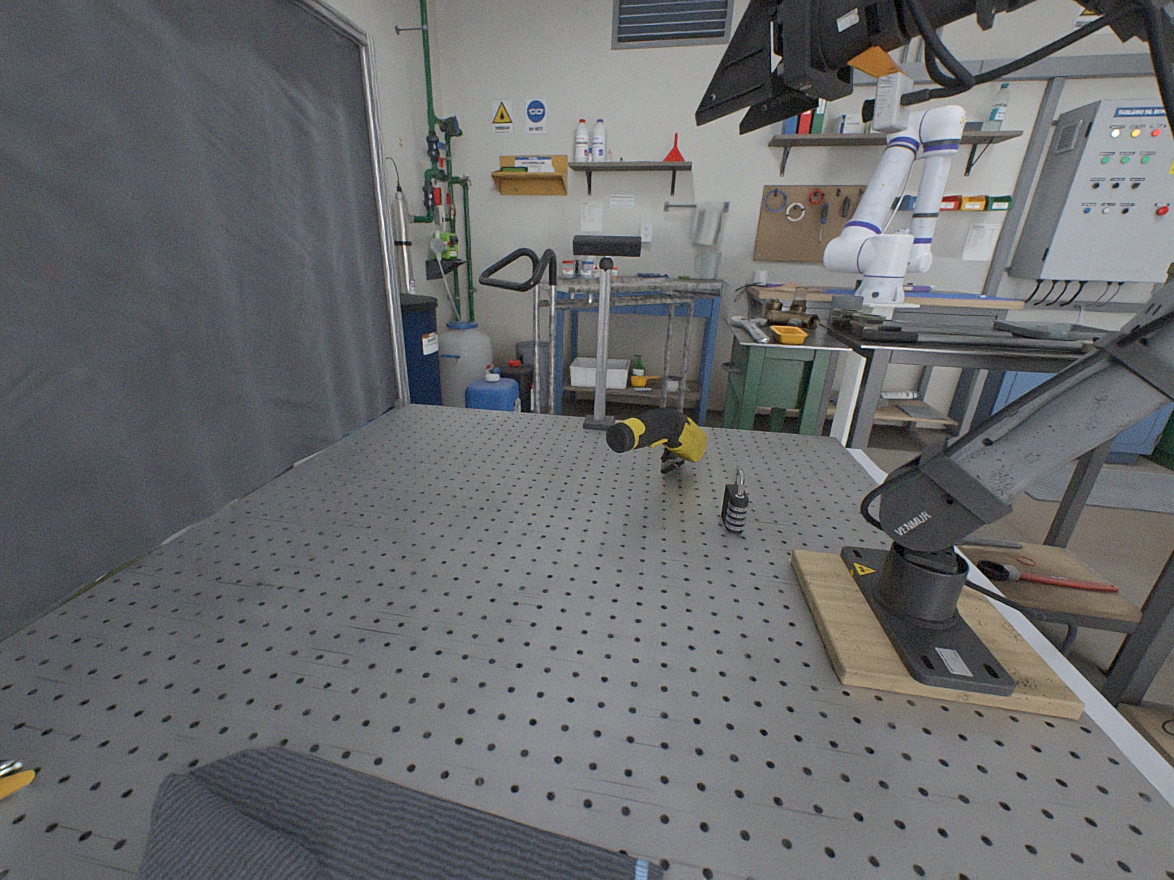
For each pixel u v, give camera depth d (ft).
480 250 10.994
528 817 1.035
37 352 1.496
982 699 1.306
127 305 1.730
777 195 9.398
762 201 9.484
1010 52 8.070
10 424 1.446
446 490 2.393
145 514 1.847
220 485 2.183
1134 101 7.319
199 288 1.986
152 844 0.924
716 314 8.757
